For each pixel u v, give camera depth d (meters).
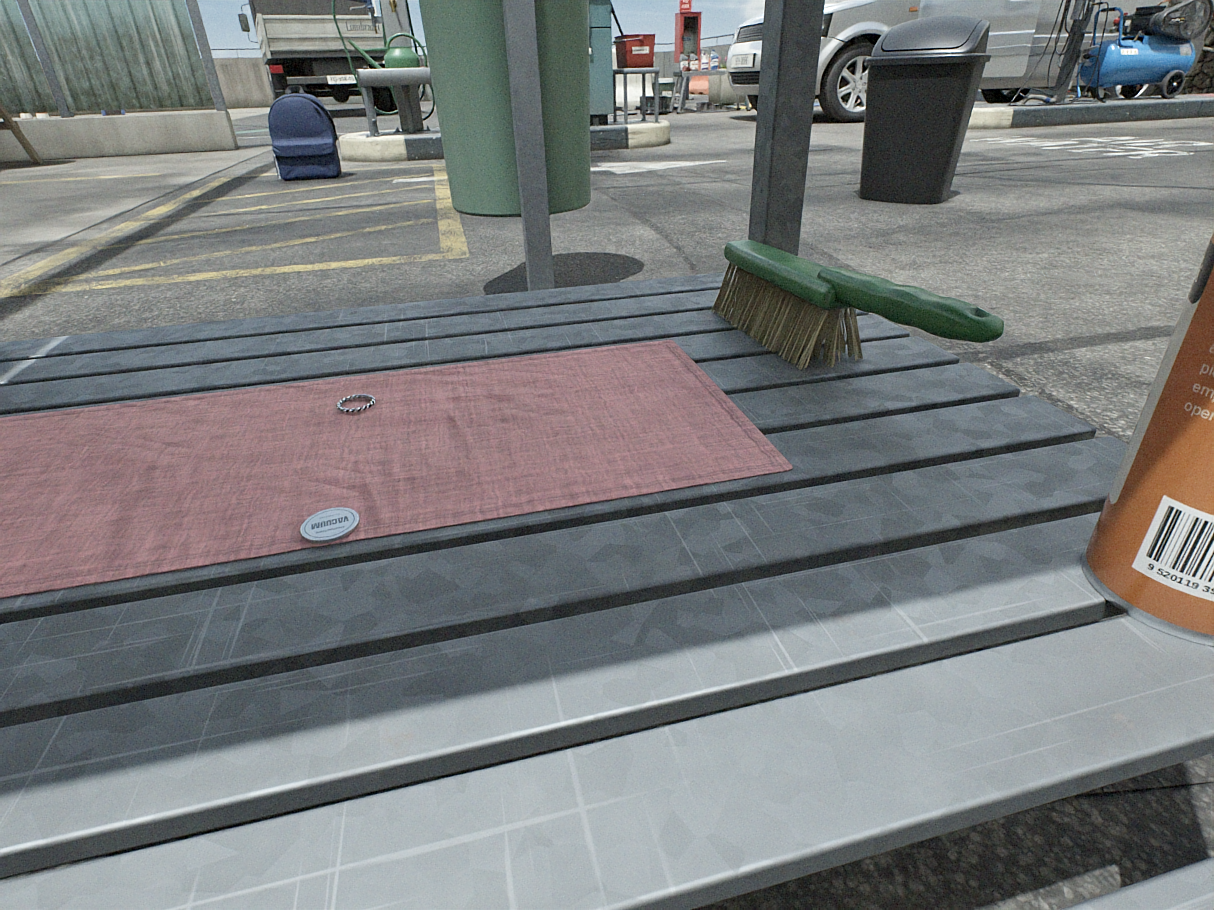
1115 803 0.451
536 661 0.241
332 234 2.271
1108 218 2.144
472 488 0.344
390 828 0.189
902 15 5.948
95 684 0.238
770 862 0.178
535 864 0.179
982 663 0.235
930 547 0.292
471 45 1.204
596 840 0.184
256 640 0.255
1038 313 1.344
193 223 2.542
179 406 0.444
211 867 0.180
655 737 0.212
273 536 0.312
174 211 2.812
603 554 0.295
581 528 0.312
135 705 0.229
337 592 0.277
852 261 1.751
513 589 0.276
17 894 0.176
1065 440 0.381
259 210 2.768
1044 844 0.429
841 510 0.319
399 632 0.257
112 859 0.183
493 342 0.538
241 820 0.202
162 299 1.620
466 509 0.327
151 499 0.343
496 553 0.297
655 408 0.420
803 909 0.400
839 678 0.242
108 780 0.204
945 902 0.401
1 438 0.410
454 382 0.466
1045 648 0.240
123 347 0.556
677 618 0.259
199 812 0.196
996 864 0.419
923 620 0.254
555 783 0.199
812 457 0.363
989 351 1.173
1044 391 1.017
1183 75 5.735
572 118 1.317
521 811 0.192
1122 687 0.224
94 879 0.178
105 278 1.822
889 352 0.495
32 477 0.366
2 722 0.232
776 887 0.411
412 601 0.271
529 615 0.268
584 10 1.270
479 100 1.249
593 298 0.637
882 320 0.558
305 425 0.413
